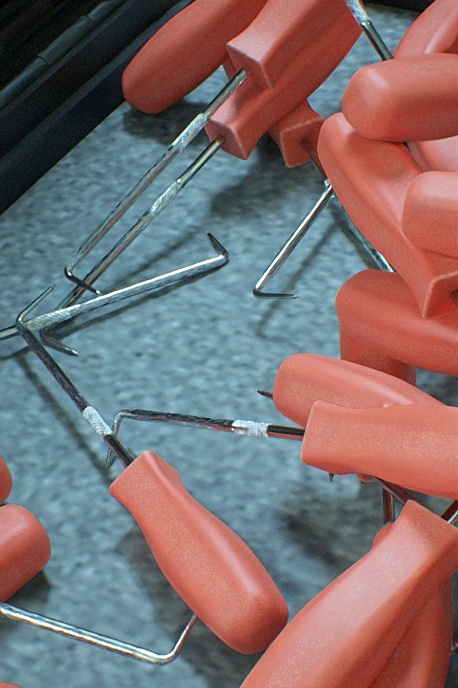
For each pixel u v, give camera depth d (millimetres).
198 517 428
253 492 458
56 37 590
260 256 525
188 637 428
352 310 451
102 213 555
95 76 590
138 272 531
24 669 431
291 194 543
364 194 441
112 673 425
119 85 595
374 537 407
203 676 419
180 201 552
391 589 375
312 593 431
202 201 549
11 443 489
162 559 427
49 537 461
